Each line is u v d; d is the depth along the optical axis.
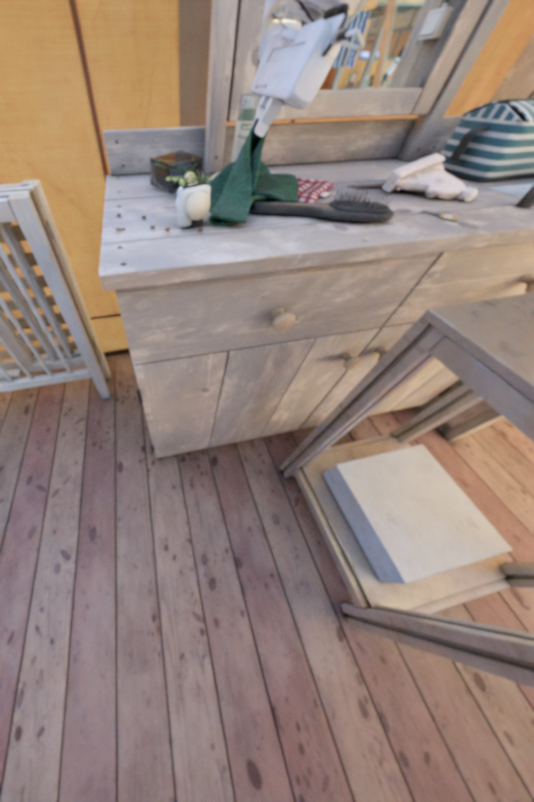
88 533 0.802
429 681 0.600
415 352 0.387
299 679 0.604
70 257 0.889
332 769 0.525
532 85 0.670
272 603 0.691
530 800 0.500
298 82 0.312
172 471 0.926
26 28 0.522
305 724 0.562
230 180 0.446
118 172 0.624
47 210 0.646
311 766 0.527
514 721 0.561
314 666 0.617
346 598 0.696
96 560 0.757
